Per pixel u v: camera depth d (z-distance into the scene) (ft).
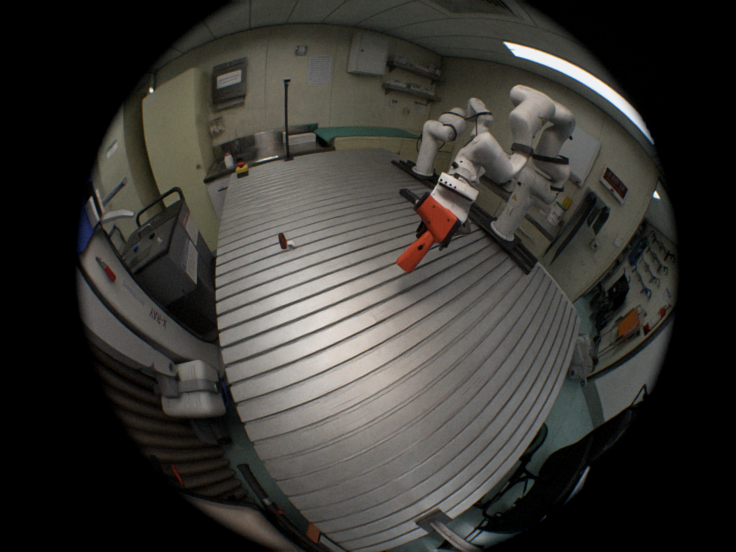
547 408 0.846
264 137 3.924
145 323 0.786
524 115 0.822
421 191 2.810
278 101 3.346
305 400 0.901
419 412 0.936
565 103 1.651
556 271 3.981
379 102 4.812
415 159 5.499
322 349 1.162
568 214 3.185
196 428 1.133
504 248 2.141
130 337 0.474
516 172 1.139
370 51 2.838
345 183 2.649
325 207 2.171
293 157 3.332
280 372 0.983
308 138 4.184
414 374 1.112
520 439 0.710
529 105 0.762
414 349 1.265
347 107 4.527
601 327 3.825
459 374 1.121
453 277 1.714
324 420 0.865
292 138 3.928
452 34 1.803
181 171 2.250
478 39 1.581
